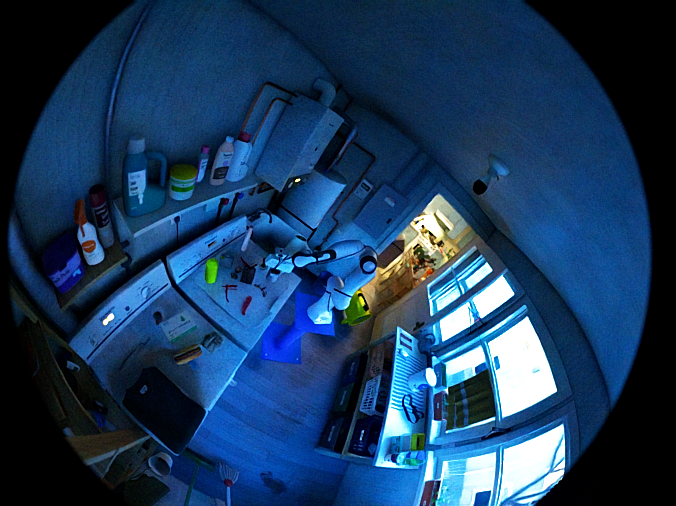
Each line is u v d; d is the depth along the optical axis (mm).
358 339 2516
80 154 148
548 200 330
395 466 686
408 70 400
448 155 1101
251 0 176
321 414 1528
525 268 1106
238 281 1113
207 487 471
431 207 4923
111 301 442
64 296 164
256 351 1687
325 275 2802
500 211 1055
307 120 960
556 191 256
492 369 953
